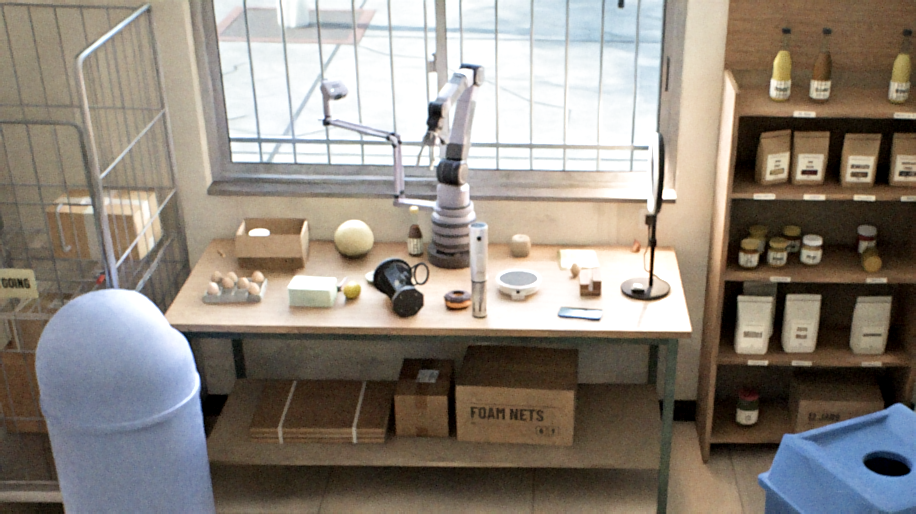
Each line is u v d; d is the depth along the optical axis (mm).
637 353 5174
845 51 4550
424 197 4809
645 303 4459
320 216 4862
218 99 4751
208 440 4686
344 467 4951
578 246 4903
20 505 4676
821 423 4989
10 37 4518
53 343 3706
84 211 4471
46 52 4545
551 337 4321
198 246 4915
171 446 3878
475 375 4677
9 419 4325
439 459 4607
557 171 4879
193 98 4632
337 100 4586
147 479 3867
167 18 4492
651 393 5080
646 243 4937
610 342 4334
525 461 4609
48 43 4530
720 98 4661
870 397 4971
